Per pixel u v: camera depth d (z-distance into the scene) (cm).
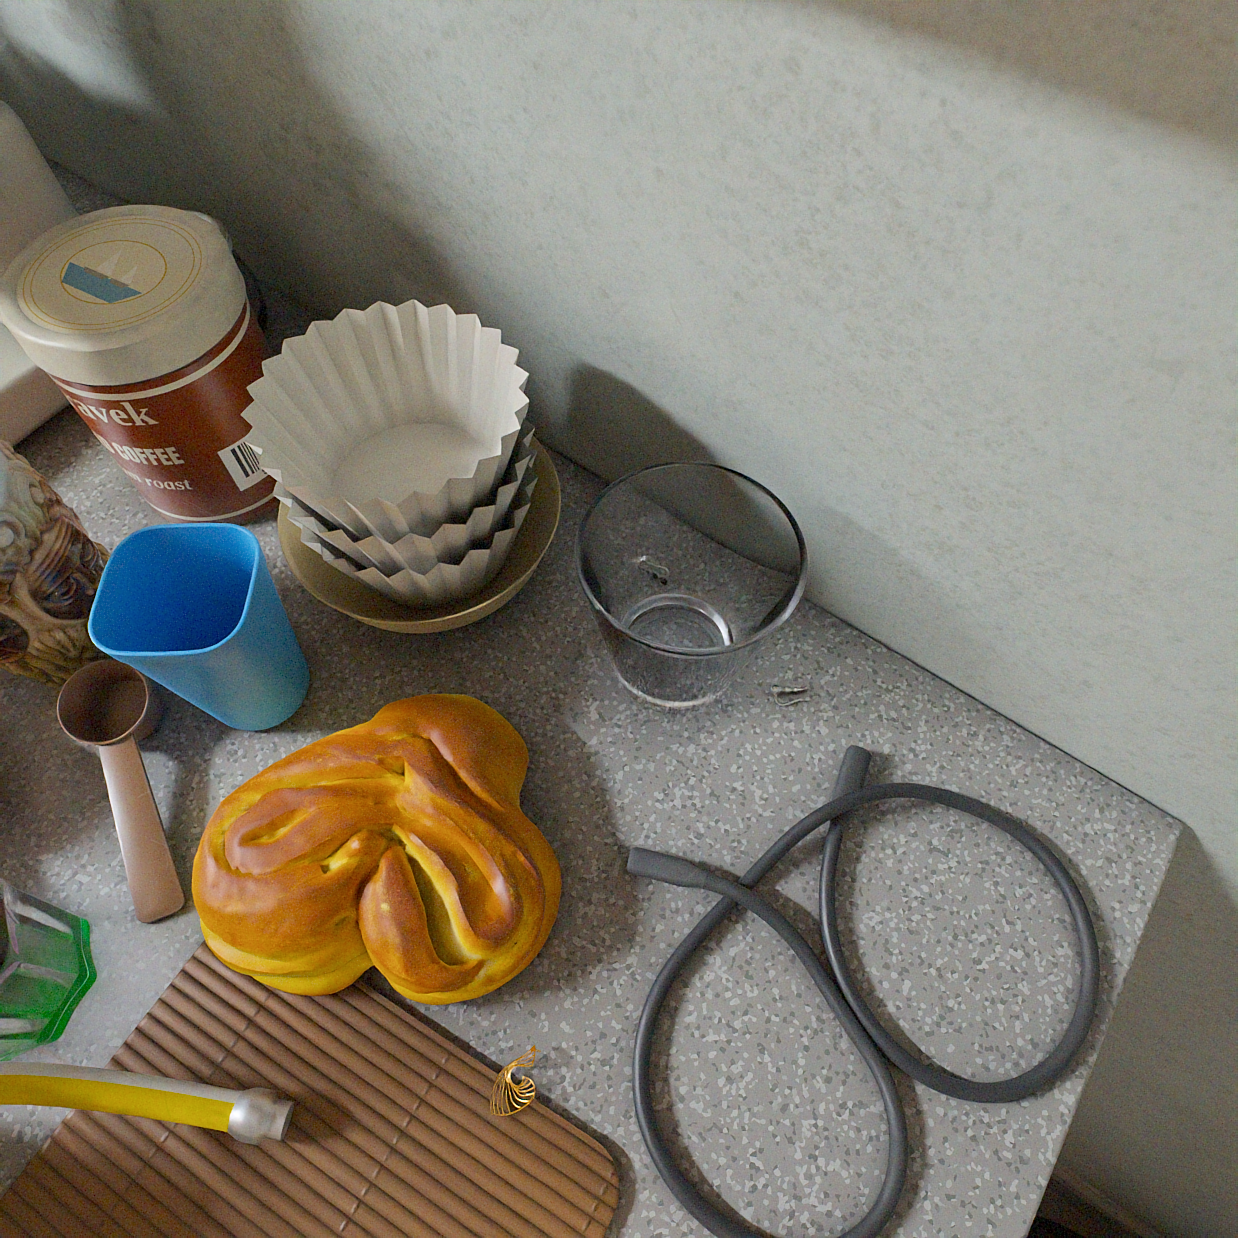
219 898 31.6
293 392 37.1
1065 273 24.4
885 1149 31.8
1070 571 32.5
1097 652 34.7
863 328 30.3
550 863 35.6
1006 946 35.8
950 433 31.3
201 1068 32.3
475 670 42.0
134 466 41.6
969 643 39.5
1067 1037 33.4
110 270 36.9
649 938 35.7
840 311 30.3
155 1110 29.5
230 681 34.0
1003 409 29.1
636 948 35.5
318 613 43.5
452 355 39.0
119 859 36.8
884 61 23.2
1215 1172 69.9
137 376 36.0
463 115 34.6
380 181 41.3
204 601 38.1
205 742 39.7
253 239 53.8
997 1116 32.5
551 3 28.3
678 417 40.6
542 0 28.4
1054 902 36.8
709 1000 34.5
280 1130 30.0
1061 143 22.0
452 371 39.6
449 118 35.2
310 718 40.5
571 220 35.3
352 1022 33.3
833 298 30.1
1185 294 22.8
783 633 43.5
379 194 42.1
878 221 26.9
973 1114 32.5
